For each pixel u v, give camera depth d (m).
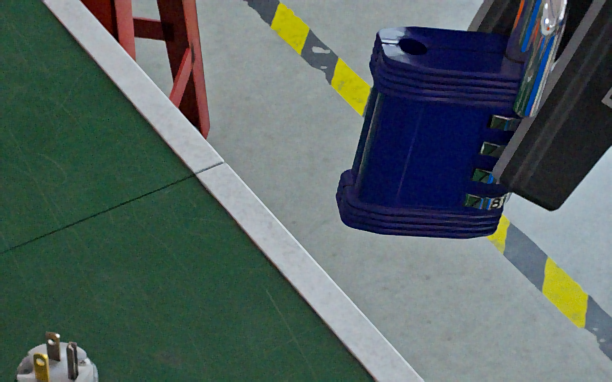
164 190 0.874
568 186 0.390
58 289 0.818
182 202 0.868
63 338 0.794
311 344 0.798
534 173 0.381
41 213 0.857
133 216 0.858
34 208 0.859
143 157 0.893
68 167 0.884
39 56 0.953
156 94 0.930
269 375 0.783
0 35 0.966
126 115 0.918
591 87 0.376
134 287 0.821
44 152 0.892
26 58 0.951
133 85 0.935
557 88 0.377
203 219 0.859
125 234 0.848
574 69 0.374
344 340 0.799
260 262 0.838
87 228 0.850
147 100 0.926
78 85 0.935
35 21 0.978
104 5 1.563
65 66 0.947
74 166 0.885
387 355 0.793
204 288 0.823
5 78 0.937
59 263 0.831
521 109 0.358
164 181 0.879
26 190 0.869
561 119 0.376
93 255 0.836
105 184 0.875
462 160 0.391
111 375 0.778
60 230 0.848
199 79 1.971
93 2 1.563
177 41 1.958
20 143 0.897
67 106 0.921
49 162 0.886
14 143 0.896
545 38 0.347
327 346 0.798
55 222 0.852
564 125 0.378
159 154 0.895
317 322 0.809
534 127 0.380
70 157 0.890
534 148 0.379
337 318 0.810
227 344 0.796
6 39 0.964
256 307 0.815
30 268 0.827
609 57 0.373
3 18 0.978
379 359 0.791
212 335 0.800
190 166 0.887
